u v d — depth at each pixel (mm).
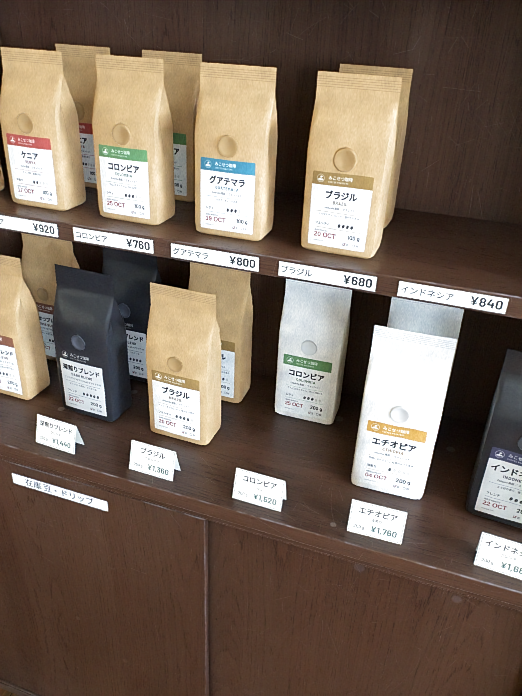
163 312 770
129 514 814
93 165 796
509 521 713
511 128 707
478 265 621
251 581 819
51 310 948
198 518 773
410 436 706
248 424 870
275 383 968
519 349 825
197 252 645
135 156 655
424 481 733
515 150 716
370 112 573
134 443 768
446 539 695
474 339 839
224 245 642
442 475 791
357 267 603
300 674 876
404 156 761
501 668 738
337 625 801
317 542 699
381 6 695
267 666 894
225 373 893
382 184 586
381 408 701
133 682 1011
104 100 651
